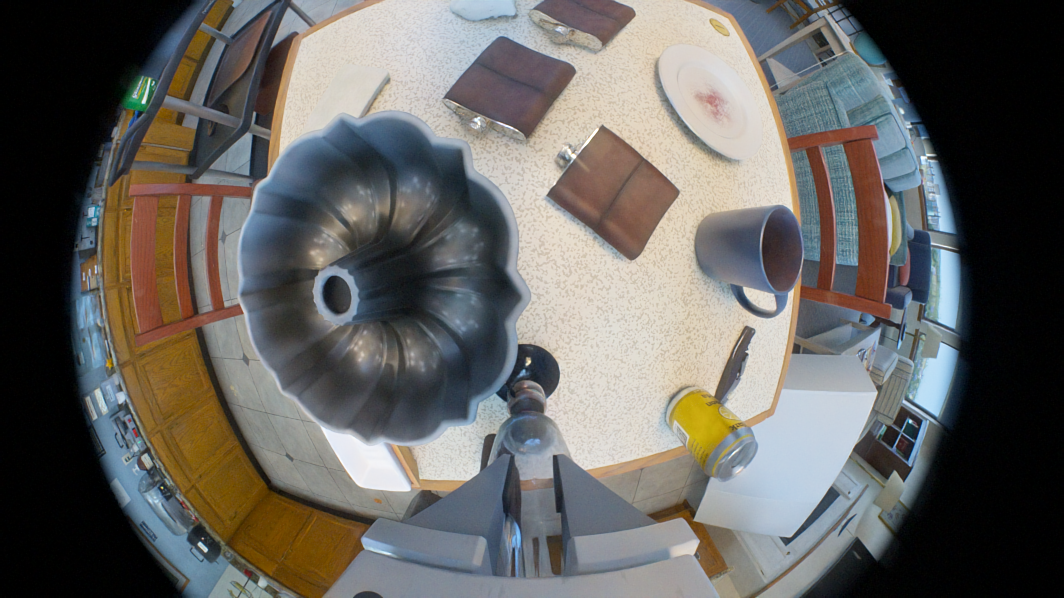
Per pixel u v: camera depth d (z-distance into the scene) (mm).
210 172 457
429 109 214
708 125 208
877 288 171
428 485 312
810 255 681
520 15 184
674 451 304
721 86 192
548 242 245
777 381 288
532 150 226
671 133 218
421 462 302
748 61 178
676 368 275
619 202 214
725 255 195
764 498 729
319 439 1191
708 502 1000
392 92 207
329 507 1366
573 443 294
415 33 187
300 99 198
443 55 198
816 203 574
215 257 412
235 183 858
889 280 612
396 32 184
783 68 541
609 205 214
